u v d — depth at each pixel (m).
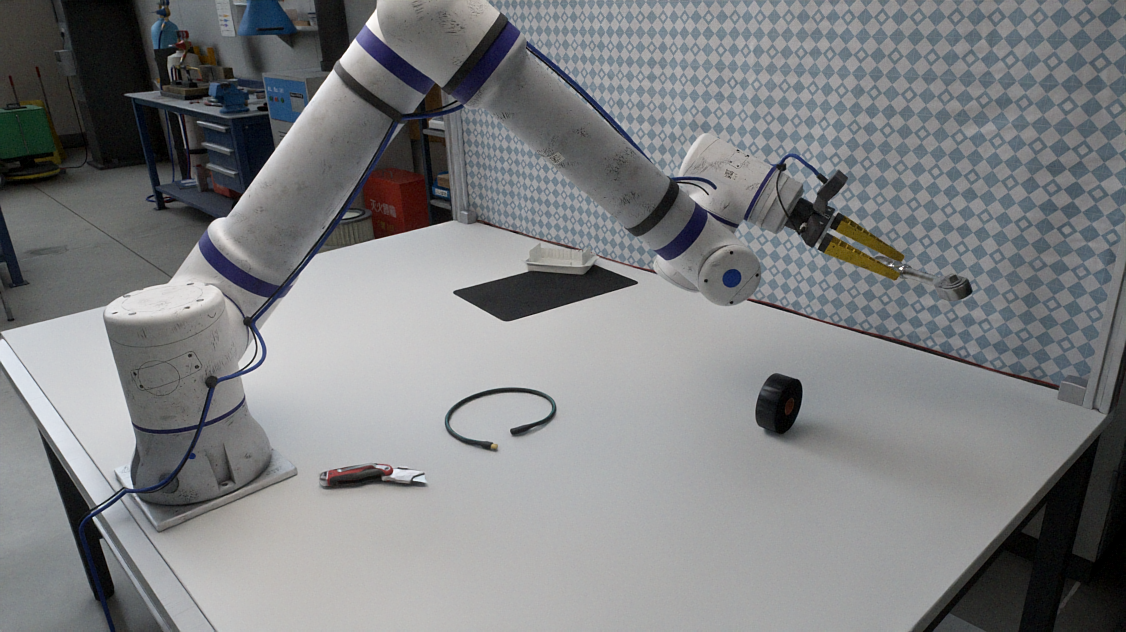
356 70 1.187
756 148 1.763
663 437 1.331
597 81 2.056
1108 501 1.934
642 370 1.566
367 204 4.417
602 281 2.042
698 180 1.301
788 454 1.270
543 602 0.981
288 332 1.804
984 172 1.432
